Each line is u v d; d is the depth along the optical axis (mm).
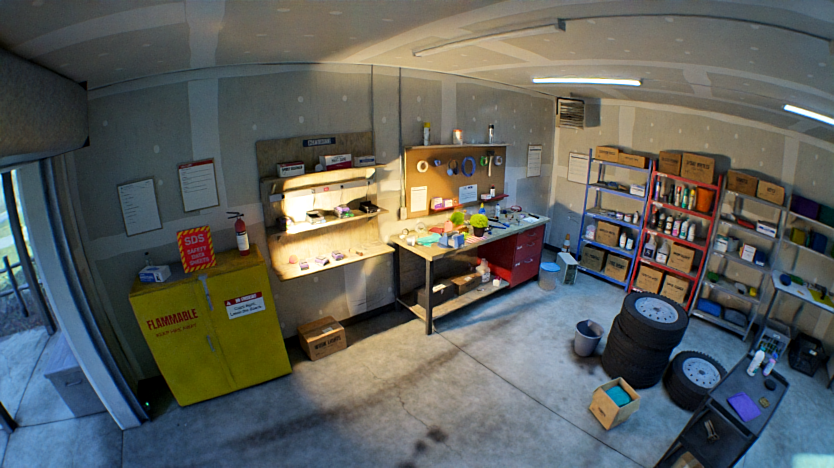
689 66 1350
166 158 1874
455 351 2943
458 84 3301
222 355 2107
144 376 2066
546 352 2839
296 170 2394
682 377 1939
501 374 2609
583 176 4454
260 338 2288
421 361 2817
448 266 3935
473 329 3270
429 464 1789
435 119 3260
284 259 2697
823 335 1505
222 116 2053
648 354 2074
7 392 1152
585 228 4634
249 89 2112
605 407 1899
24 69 415
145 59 1229
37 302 2140
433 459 1828
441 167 3463
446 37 1757
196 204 2109
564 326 3215
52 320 2381
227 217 2308
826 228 1496
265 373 2384
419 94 3053
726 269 2831
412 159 3209
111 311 1803
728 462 905
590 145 4237
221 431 1869
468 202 3866
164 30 952
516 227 3577
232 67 1968
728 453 958
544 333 3129
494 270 4007
